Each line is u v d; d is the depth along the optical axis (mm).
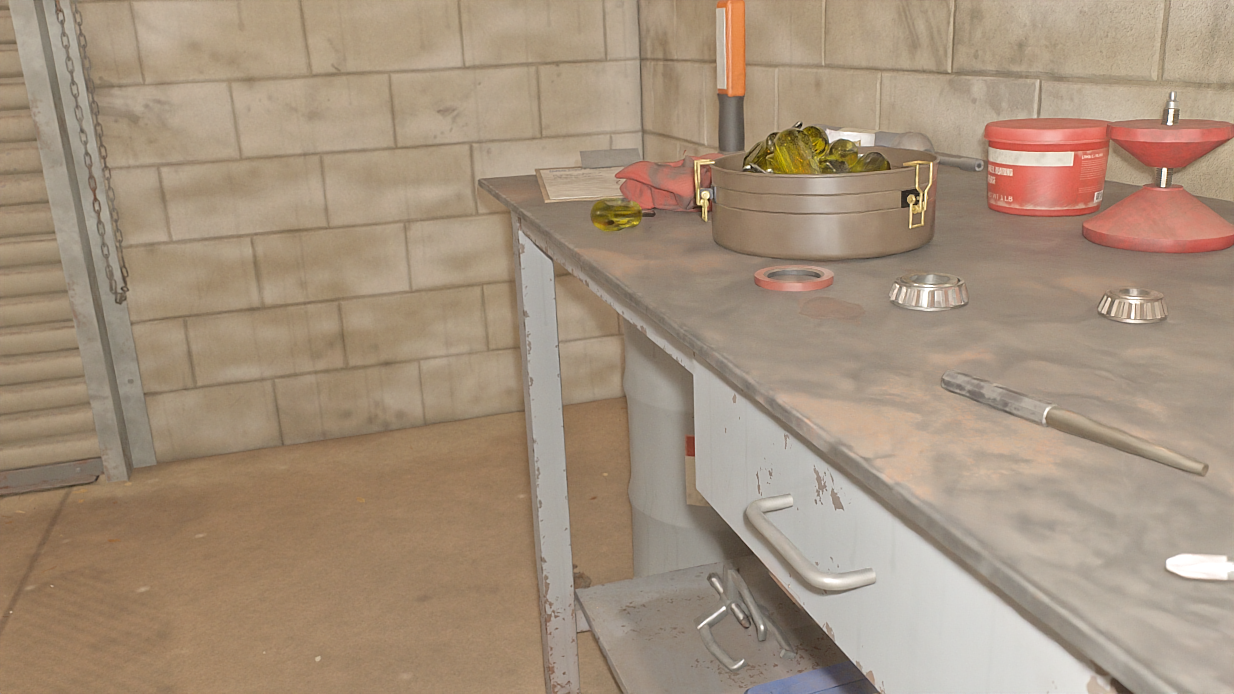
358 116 2774
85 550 2384
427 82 2802
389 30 2738
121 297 2476
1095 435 492
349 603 2111
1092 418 529
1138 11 1200
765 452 677
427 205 2892
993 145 1077
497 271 3002
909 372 610
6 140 2494
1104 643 344
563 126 2945
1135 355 622
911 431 523
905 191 889
